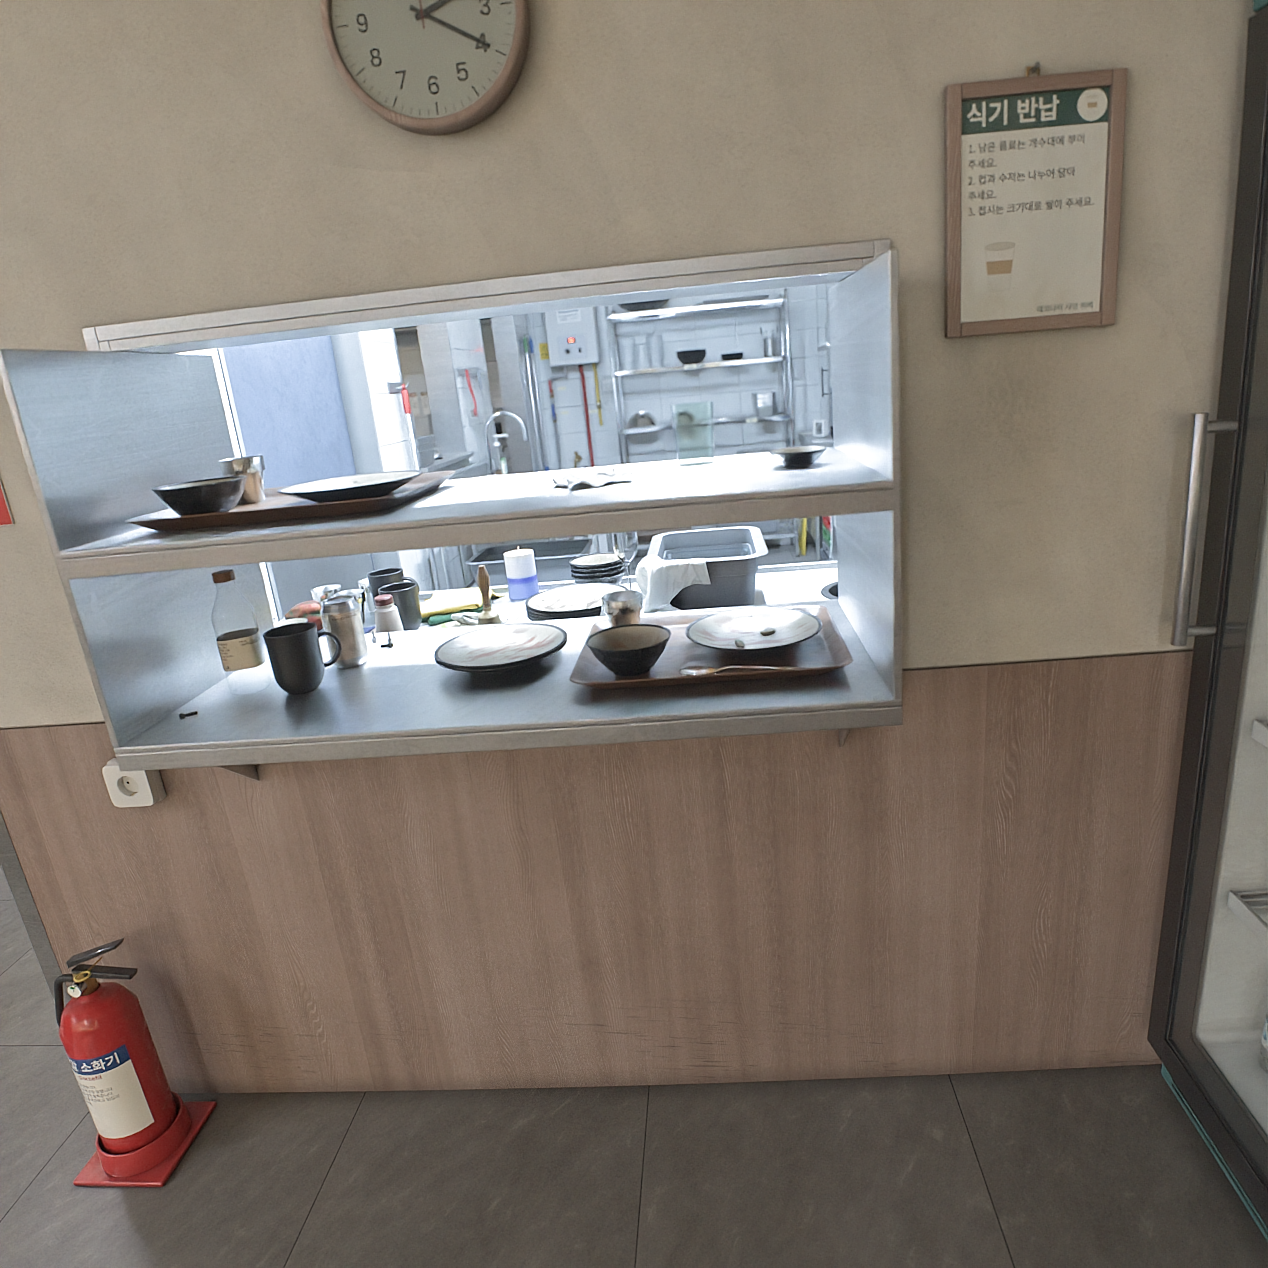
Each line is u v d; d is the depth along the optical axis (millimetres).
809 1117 1530
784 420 6162
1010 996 1531
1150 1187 1331
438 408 4243
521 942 1548
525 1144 1529
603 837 1470
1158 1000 1435
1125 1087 1521
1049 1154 1409
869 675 1206
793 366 6043
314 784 1468
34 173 1183
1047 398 1210
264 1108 1657
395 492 1351
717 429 6207
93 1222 1434
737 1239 1321
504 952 1557
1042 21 1066
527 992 1582
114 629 1205
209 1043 1665
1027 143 1102
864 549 1257
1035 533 1270
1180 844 1333
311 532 1085
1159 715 1350
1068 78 1068
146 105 1149
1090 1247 1251
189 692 1368
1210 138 1096
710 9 1082
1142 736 1362
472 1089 1664
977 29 1073
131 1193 1488
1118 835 1419
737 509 1048
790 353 5600
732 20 1085
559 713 1175
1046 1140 1435
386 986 1596
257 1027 1645
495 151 1147
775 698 1156
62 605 1388
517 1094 1642
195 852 1525
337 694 1336
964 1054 1577
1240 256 1074
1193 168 1109
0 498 1333
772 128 1122
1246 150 1041
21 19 1121
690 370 6088
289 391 2706
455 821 1476
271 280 1214
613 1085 1642
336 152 1157
